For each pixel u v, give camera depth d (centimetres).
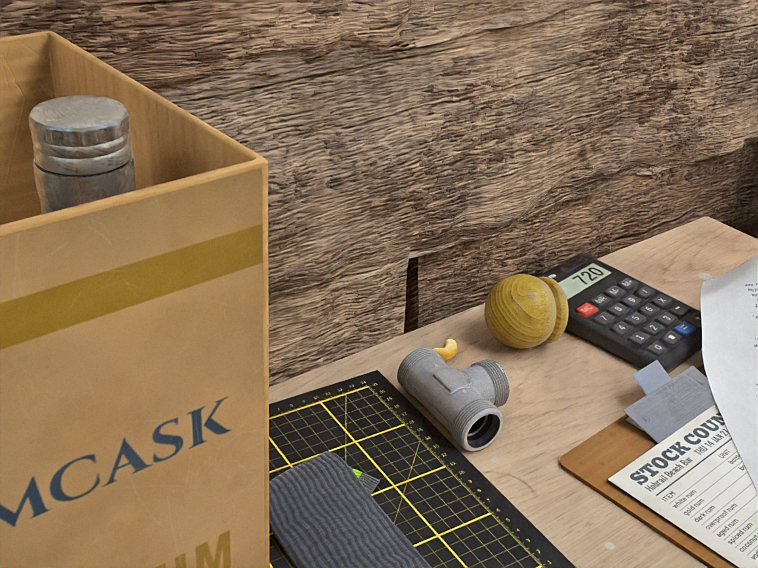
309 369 77.6
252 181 32.4
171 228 31.1
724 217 110.1
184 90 60.3
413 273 82.5
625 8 83.2
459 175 78.8
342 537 57.9
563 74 82.2
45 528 33.0
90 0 54.0
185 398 34.7
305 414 69.0
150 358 32.8
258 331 35.6
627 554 59.6
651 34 86.9
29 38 42.8
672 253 94.2
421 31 70.2
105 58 55.8
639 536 61.0
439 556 58.1
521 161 82.6
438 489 63.1
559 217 91.1
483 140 78.9
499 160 80.9
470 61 74.9
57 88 44.3
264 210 33.4
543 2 76.5
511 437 68.7
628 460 66.8
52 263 28.8
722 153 102.5
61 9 53.2
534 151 83.1
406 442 67.0
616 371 76.5
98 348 31.3
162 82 58.6
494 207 82.9
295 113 66.8
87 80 41.4
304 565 56.3
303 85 66.0
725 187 107.9
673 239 96.8
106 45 55.8
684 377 73.9
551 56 80.6
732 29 94.4
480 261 86.6
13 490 31.5
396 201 75.3
